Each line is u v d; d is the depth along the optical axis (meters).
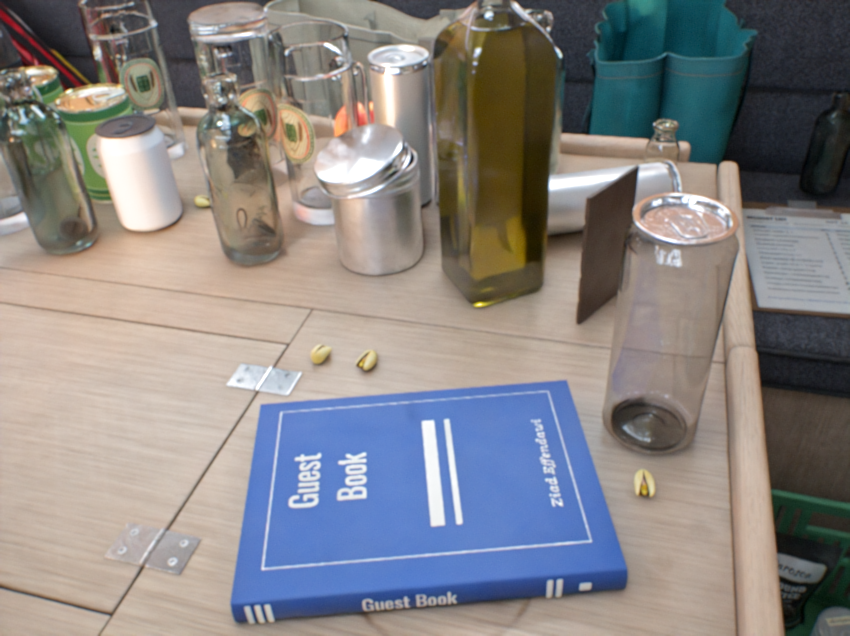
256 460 0.519
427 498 0.486
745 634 0.408
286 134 0.760
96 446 0.564
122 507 0.517
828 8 1.282
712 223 0.452
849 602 1.189
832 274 1.143
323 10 1.348
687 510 0.494
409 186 0.687
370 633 0.436
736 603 0.441
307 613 0.440
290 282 0.725
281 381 0.610
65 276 0.754
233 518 0.506
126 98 0.835
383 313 0.679
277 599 0.434
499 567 0.443
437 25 1.333
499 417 0.541
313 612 0.440
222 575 0.471
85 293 0.726
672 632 0.428
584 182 0.741
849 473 1.162
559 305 0.677
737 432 0.521
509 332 0.650
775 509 1.125
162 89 0.905
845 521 1.221
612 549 0.450
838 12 1.282
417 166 0.697
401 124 0.766
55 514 0.515
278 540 0.465
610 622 0.435
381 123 0.708
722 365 0.604
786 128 1.404
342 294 0.706
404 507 0.481
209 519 0.506
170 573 0.474
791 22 1.307
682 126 0.994
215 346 0.652
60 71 1.592
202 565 0.478
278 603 0.434
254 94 0.810
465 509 0.478
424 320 0.668
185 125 1.045
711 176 0.859
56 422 0.587
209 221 0.827
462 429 0.533
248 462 0.545
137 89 0.885
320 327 0.667
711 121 0.979
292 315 0.683
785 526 1.139
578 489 0.486
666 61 0.977
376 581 0.440
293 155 0.770
